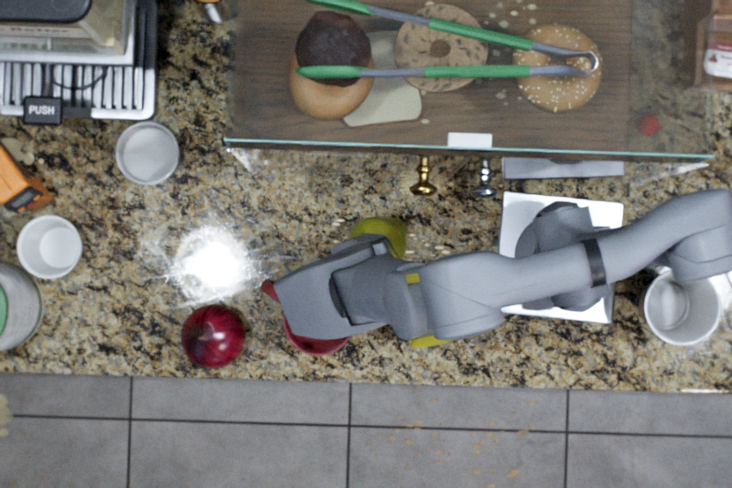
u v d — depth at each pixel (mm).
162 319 1764
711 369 1779
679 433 2693
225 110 1771
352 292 1471
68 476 2666
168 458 2671
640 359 1777
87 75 1734
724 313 1781
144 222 1766
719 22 1708
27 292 1680
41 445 2666
